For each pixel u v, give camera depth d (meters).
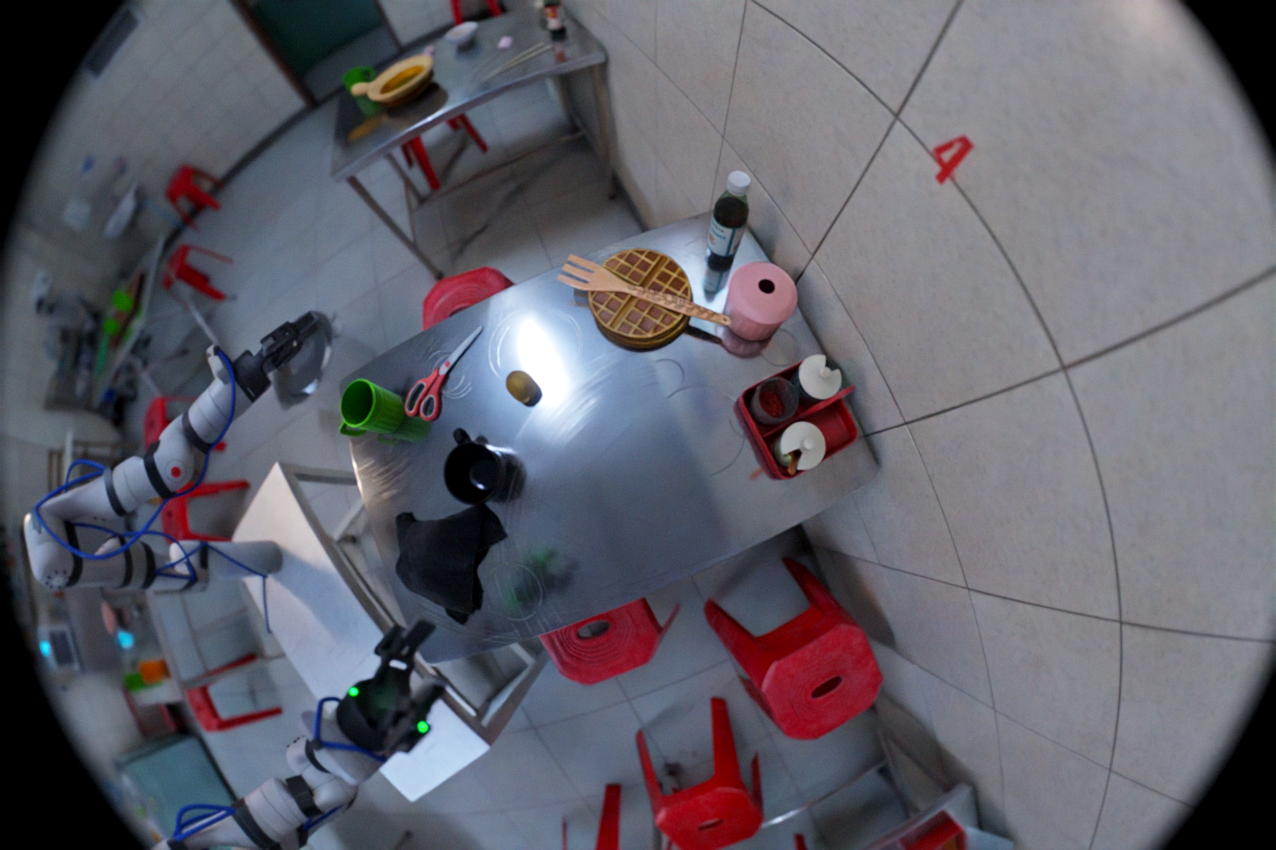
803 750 1.157
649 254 0.682
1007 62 0.154
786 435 0.569
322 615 0.695
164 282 1.150
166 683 0.471
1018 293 0.273
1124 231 0.138
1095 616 0.234
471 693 1.214
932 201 0.326
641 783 1.140
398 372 0.682
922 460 0.535
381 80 0.809
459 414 0.665
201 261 1.690
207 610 1.204
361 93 0.804
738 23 0.413
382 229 1.621
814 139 0.444
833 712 0.721
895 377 0.530
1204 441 0.104
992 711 0.441
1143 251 0.128
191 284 1.312
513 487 0.640
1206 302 0.084
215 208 1.758
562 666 0.847
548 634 0.864
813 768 1.134
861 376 0.618
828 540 1.060
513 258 1.560
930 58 0.220
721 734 1.016
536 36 0.911
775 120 0.493
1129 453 0.188
